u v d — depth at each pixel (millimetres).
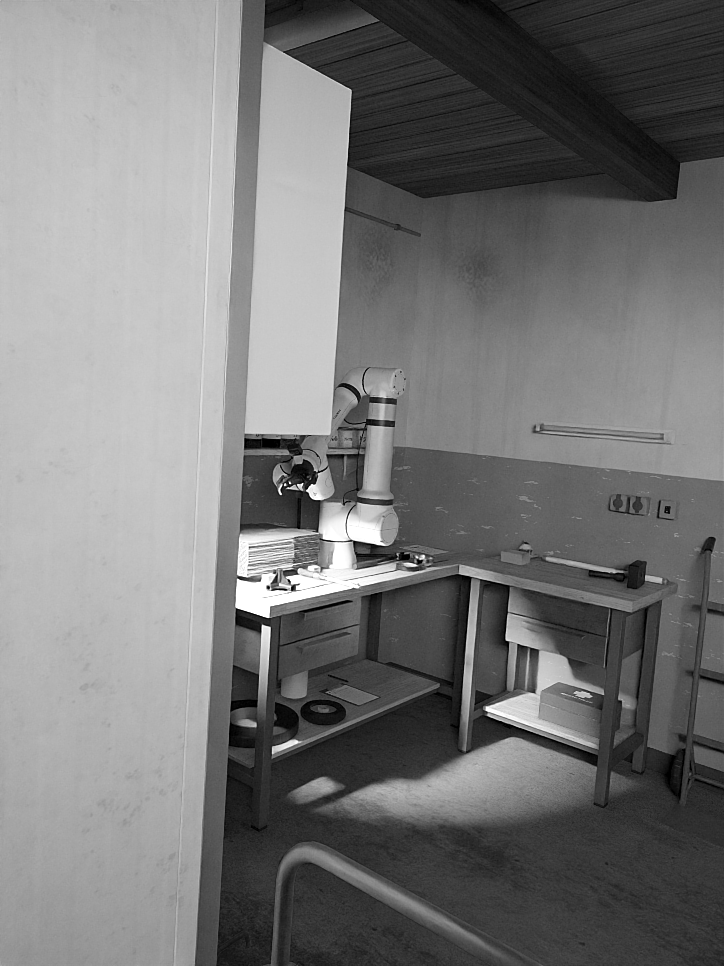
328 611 2988
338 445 3768
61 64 912
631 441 3615
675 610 3522
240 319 1156
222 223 1114
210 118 1078
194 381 1109
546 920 2499
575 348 3768
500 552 4069
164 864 1173
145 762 1123
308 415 1383
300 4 2253
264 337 1281
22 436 926
